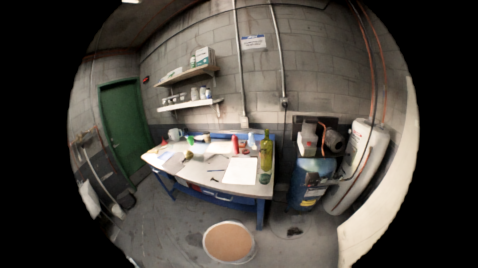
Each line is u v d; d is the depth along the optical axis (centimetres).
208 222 97.4
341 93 75.3
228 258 29.4
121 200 67.0
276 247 60.2
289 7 53.2
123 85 108.0
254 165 77.7
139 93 142.0
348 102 75.3
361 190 48.5
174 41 96.1
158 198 120.2
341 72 67.3
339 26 43.1
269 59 85.3
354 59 54.2
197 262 38.9
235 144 91.0
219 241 41.9
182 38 92.8
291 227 81.2
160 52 106.7
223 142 119.3
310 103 89.9
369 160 43.0
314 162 68.7
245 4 62.1
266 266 38.0
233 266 40.5
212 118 123.7
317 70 76.1
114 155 88.1
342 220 58.2
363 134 49.9
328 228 59.4
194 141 120.6
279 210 109.1
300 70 81.4
